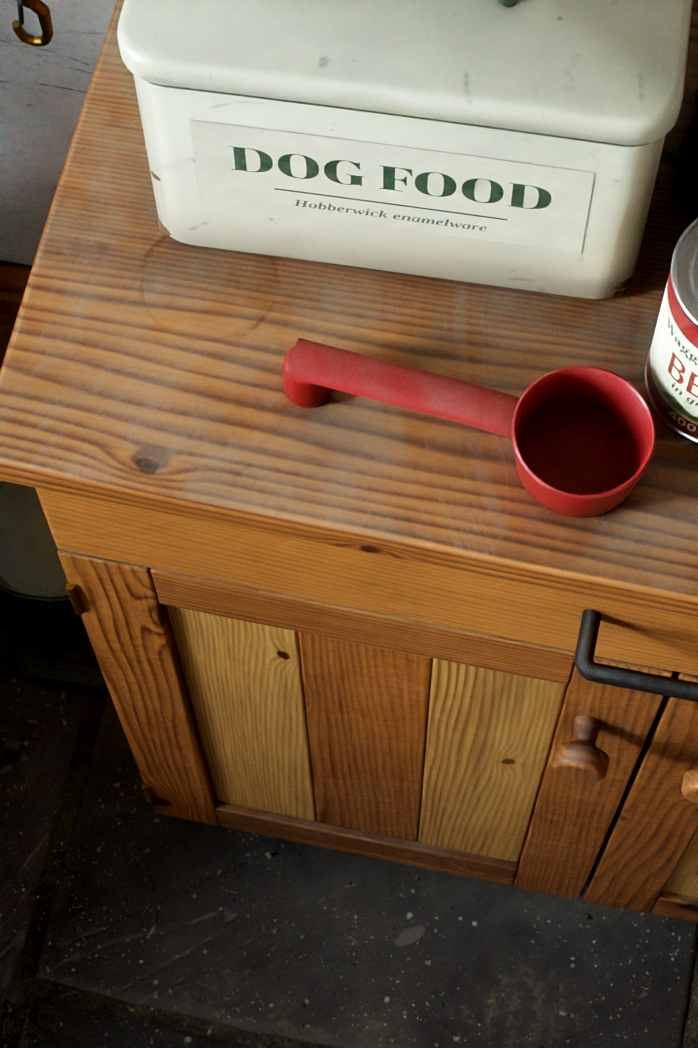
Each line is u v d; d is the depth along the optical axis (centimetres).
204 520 106.9
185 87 95.6
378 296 109.3
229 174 102.8
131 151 112.8
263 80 94.3
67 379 107.7
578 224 101.9
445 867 171.4
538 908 179.8
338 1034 175.9
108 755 185.3
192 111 98.1
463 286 109.5
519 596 112.3
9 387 107.6
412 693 133.5
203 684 141.3
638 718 126.5
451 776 148.9
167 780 164.3
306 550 112.7
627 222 101.5
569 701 126.3
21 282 183.5
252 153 100.7
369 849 171.2
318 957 178.4
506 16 95.1
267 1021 176.3
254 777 160.6
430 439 106.2
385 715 139.0
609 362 107.8
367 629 122.3
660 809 143.2
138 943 179.0
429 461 105.8
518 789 148.4
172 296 109.4
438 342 108.3
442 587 113.4
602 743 132.5
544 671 122.5
